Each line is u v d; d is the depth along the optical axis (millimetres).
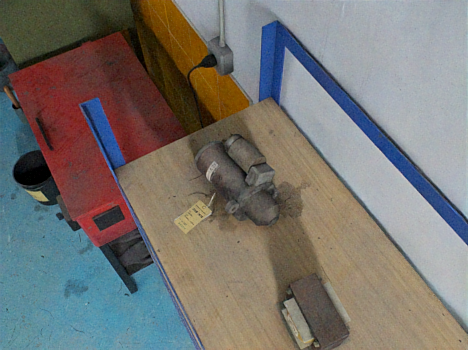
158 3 1844
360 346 893
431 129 763
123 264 2210
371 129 873
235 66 1422
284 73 1145
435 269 944
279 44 1047
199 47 1630
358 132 964
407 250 1007
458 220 769
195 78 1857
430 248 925
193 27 1594
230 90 1541
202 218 1037
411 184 840
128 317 2305
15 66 3000
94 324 2292
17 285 2404
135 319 2299
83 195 1612
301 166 1103
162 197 1069
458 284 896
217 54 1381
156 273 2415
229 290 954
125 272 2127
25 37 1922
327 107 1031
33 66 1932
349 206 1045
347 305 933
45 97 1844
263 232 1018
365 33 802
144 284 2387
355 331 907
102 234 1745
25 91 1863
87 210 1581
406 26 708
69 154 1701
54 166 1676
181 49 1849
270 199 964
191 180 1091
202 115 2027
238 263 983
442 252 895
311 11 918
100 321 2299
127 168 1113
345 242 1001
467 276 858
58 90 1861
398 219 981
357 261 979
